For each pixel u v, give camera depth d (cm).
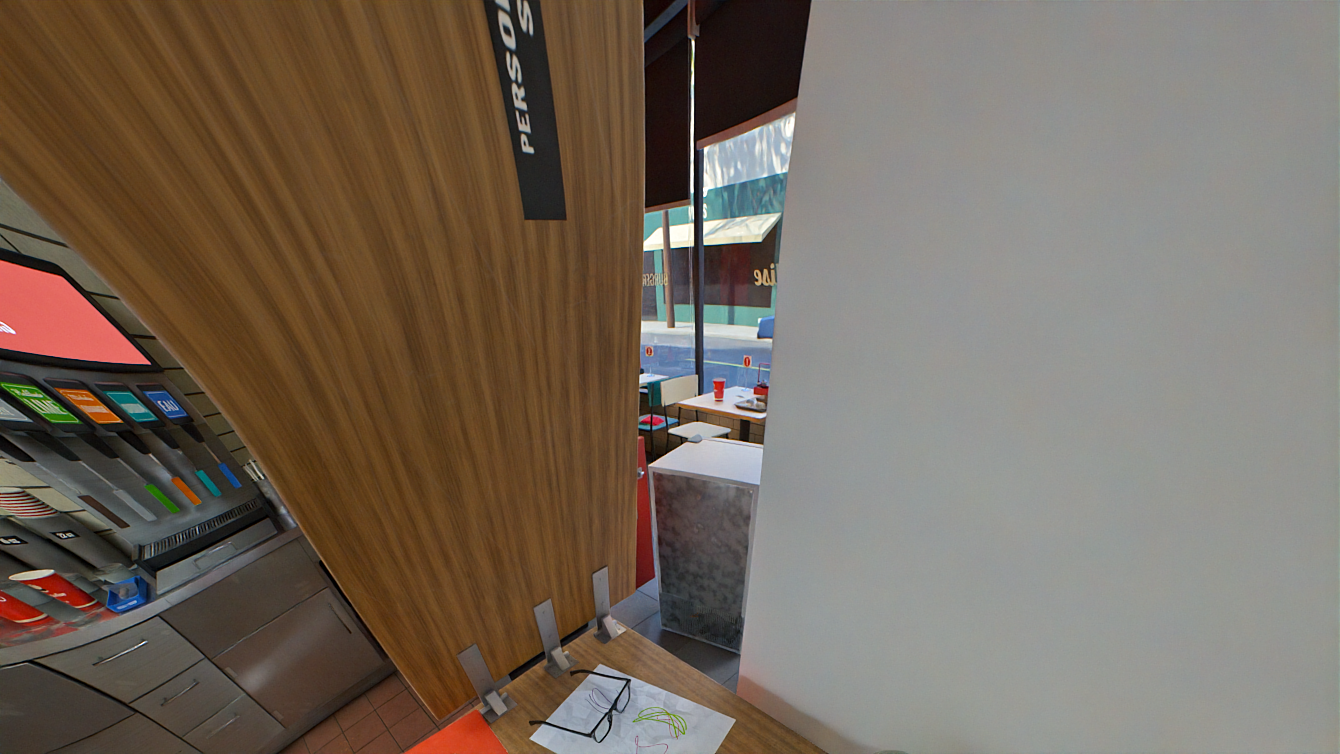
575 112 27.2
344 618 175.3
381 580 44.2
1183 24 18.8
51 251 110.6
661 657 80.1
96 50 18.4
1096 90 20.0
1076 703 40.4
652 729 70.0
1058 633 37.8
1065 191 21.3
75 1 18.0
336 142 21.7
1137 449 24.9
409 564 45.7
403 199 24.1
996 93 21.3
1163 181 19.9
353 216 23.2
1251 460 22.3
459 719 72.9
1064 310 23.3
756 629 70.4
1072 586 34.1
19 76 18.0
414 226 25.2
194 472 134.2
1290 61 18.3
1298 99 18.4
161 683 129.1
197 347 22.3
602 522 64.9
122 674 119.3
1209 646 28.3
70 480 118.1
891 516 43.1
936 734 57.8
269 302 23.0
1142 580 29.4
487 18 23.3
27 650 104.1
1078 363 24.3
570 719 72.0
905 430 36.1
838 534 49.0
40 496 123.3
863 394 36.3
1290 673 26.2
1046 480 30.4
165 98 19.2
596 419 50.4
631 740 68.8
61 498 125.3
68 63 18.2
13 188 18.6
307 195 21.9
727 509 152.6
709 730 69.4
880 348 32.4
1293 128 18.5
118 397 108.5
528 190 27.9
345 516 36.5
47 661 107.2
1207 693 30.1
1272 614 25.2
